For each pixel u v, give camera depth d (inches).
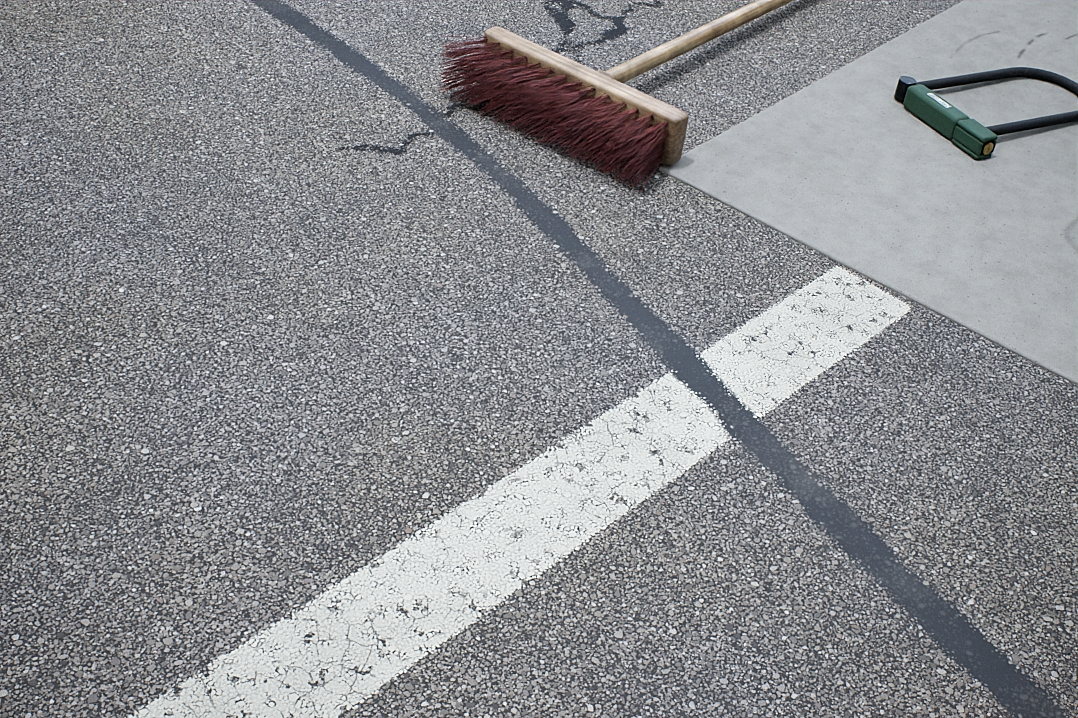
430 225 62.78
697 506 50.16
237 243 60.34
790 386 56.04
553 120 68.70
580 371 55.59
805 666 44.85
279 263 59.47
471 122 70.40
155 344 54.53
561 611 45.73
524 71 69.85
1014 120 75.55
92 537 46.42
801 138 71.85
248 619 44.31
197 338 55.05
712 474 51.56
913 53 81.01
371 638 44.15
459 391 53.96
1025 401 56.65
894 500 51.34
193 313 56.26
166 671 42.46
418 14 79.53
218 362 54.02
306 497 48.76
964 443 54.24
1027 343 59.53
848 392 56.07
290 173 65.13
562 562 47.44
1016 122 73.62
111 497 47.92
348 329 56.36
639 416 53.76
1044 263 64.60
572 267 61.20
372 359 55.00
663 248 63.02
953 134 72.56
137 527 46.95
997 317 60.85
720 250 63.31
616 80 69.26
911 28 84.09
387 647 43.93
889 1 86.95
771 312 59.90
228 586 45.29
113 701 41.44
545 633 44.95
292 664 43.09
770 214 65.80
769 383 56.07
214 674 42.53
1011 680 45.16
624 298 59.73
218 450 50.20
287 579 45.75
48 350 53.67
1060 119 74.94
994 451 54.03
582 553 47.85
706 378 55.96
